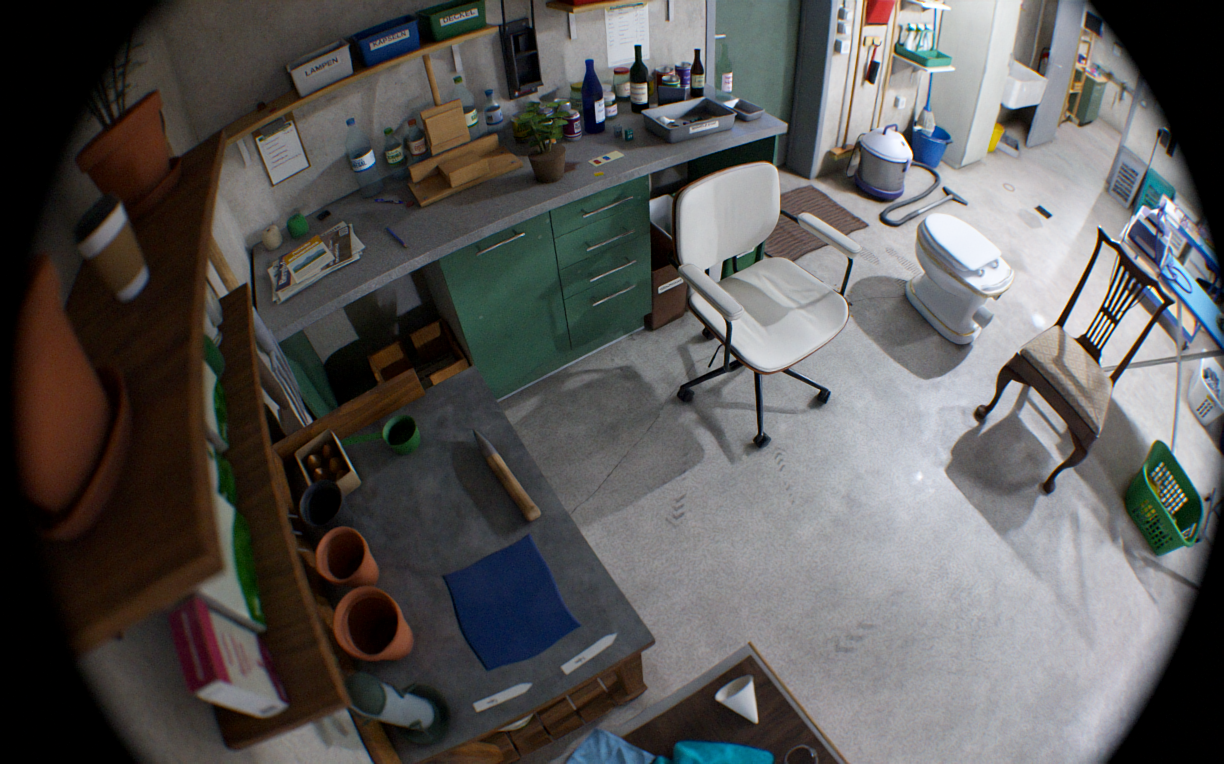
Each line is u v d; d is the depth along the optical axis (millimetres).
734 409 2289
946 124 3359
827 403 2281
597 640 950
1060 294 2678
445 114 1703
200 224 437
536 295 1997
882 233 2991
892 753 1397
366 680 666
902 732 1438
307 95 1337
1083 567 1668
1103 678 1334
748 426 2235
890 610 1724
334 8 1305
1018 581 1700
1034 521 1844
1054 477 1885
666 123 1955
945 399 2256
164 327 341
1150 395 2159
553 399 2363
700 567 1893
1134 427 2046
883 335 2501
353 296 1512
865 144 3000
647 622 1783
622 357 2483
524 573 1034
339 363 2360
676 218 1795
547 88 2018
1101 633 1462
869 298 2656
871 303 2633
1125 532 1711
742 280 2091
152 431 276
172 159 550
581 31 1892
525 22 1733
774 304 1990
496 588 1016
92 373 245
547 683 901
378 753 735
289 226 1656
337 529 981
